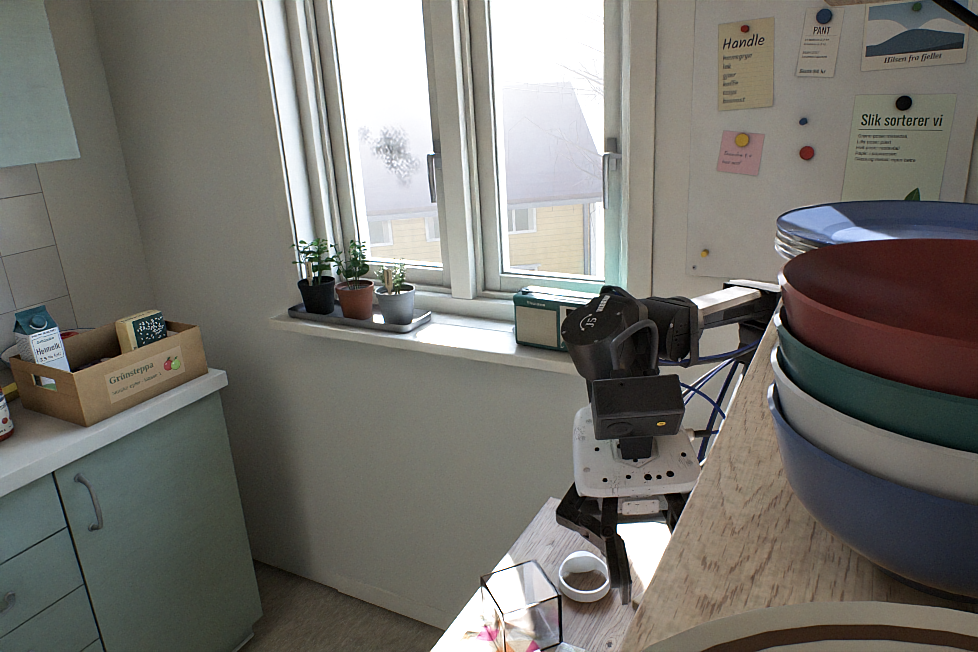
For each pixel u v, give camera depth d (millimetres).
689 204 1397
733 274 1399
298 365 2098
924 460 229
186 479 1805
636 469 565
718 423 1525
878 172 1226
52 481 1499
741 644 194
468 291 1817
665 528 1106
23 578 1467
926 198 1203
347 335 1785
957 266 326
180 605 1832
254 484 2385
